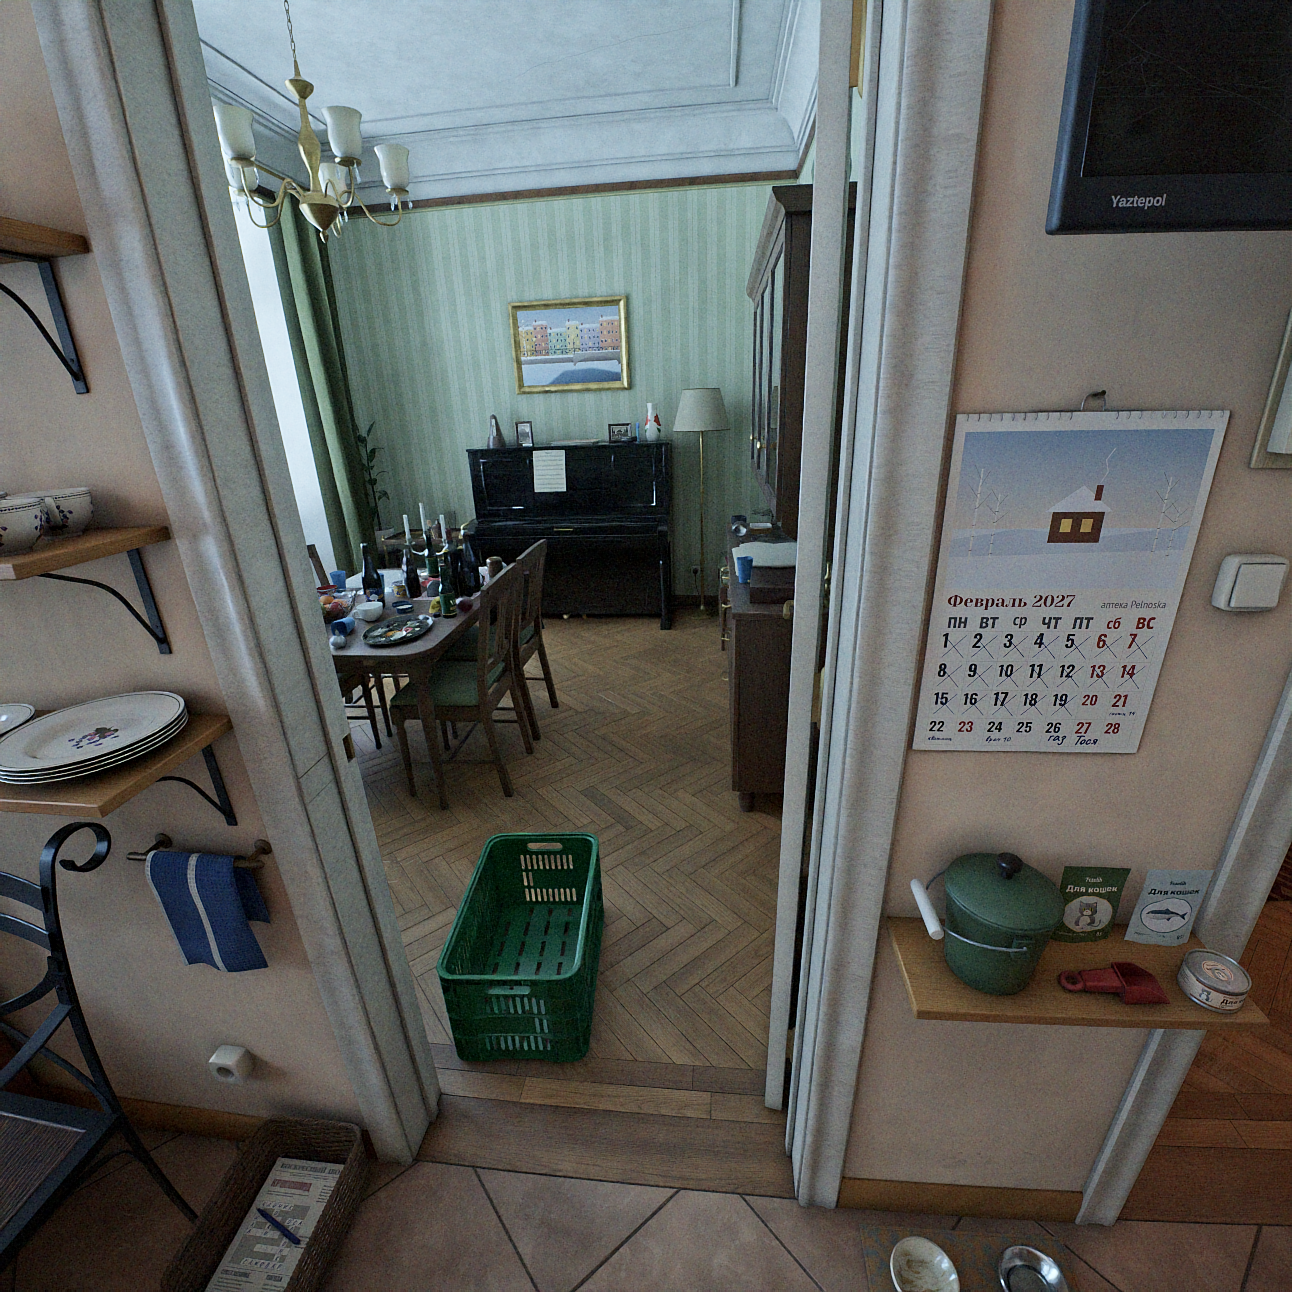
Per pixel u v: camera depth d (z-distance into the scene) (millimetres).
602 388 4599
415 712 2594
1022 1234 1208
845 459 821
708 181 4059
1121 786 863
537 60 3177
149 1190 1326
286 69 3111
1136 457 703
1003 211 636
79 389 805
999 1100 1121
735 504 4829
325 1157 1370
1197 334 656
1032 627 788
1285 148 438
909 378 695
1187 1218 1210
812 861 1066
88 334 781
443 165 4145
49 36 648
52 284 758
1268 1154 1304
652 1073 1560
